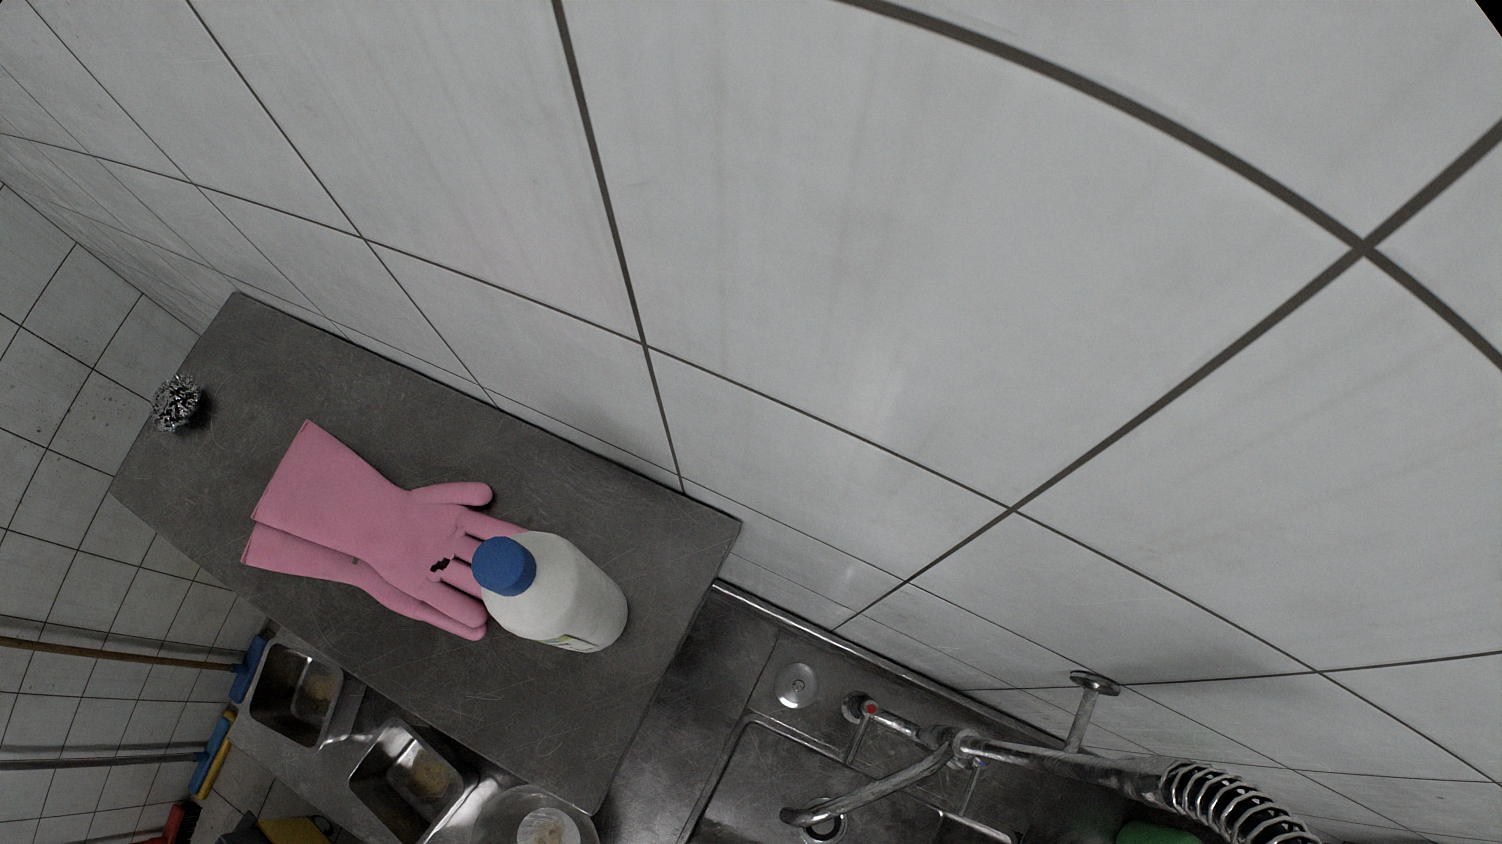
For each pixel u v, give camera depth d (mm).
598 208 216
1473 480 119
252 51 186
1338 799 454
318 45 174
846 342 229
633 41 138
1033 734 839
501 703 501
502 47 154
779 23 118
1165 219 119
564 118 176
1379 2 54
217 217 396
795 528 490
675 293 250
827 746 952
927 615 550
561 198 218
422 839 822
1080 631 397
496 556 314
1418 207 79
